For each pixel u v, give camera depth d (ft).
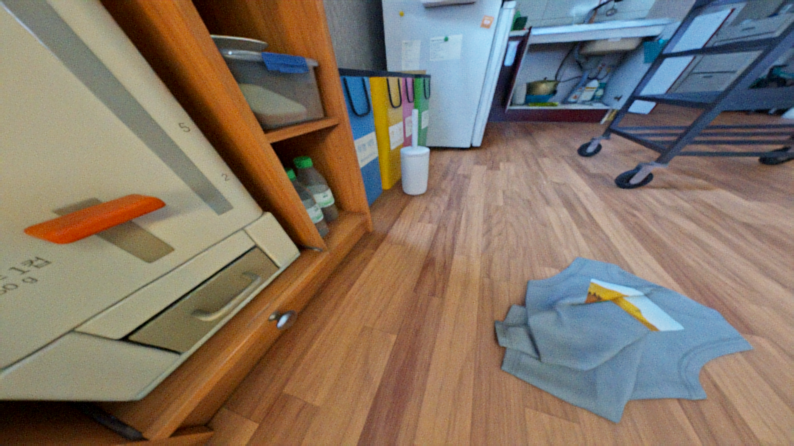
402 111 2.859
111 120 0.540
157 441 0.722
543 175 3.287
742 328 1.245
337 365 1.138
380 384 1.061
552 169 3.493
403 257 1.828
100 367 0.627
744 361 1.103
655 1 5.636
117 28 0.529
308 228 1.265
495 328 1.285
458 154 4.348
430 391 1.032
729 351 1.136
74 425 0.640
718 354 1.125
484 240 1.993
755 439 0.868
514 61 6.117
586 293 1.390
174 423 0.724
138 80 0.567
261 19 1.024
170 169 0.668
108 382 0.651
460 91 3.753
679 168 3.380
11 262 0.459
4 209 0.439
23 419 0.589
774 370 1.066
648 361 1.107
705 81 9.010
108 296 0.605
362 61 3.662
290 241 1.245
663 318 1.299
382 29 4.032
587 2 5.940
